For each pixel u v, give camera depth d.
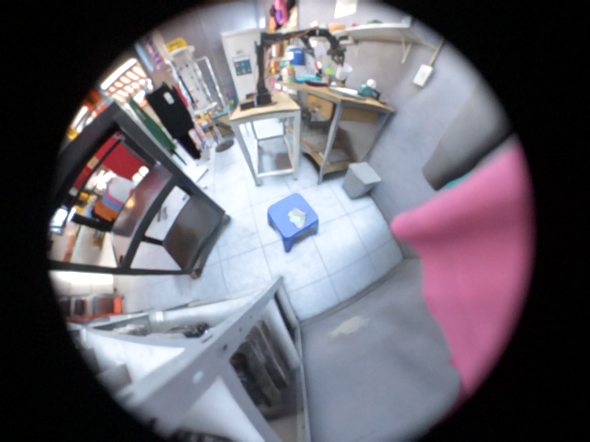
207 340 0.082
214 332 0.104
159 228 1.019
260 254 0.907
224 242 0.946
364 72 0.388
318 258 0.887
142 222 0.298
